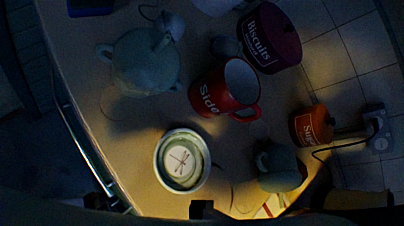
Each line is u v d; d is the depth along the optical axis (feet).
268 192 1.240
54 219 0.214
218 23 1.464
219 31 1.447
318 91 1.979
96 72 0.883
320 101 2.007
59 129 3.017
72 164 3.019
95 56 0.894
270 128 1.527
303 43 1.874
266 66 1.535
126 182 0.853
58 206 0.256
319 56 1.820
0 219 0.165
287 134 1.649
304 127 1.553
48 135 2.883
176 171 0.977
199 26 1.340
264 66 1.538
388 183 1.716
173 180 0.951
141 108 0.978
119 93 0.929
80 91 0.823
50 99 2.524
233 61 1.035
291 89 1.861
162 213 0.910
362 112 1.723
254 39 1.429
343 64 1.685
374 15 1.293
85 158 1.051
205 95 1.026
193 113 1.149
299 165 1.610
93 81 0.867
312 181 1.756
